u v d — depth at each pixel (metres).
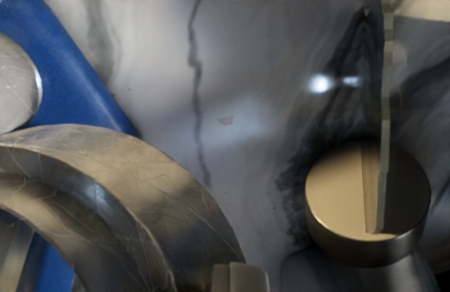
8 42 0.374
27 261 0.345
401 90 0.432
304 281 0.499
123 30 0.396
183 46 0.405
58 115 0.411
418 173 0.422
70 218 0.112
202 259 0.132
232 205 0.499
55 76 0.391
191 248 0.130
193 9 0.388
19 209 0.104
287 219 0.511
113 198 0.119
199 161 0.468
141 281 0.116
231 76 0.421
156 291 0.117
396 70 0.421
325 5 0.389
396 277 0.458
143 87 0.424
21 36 0.372
